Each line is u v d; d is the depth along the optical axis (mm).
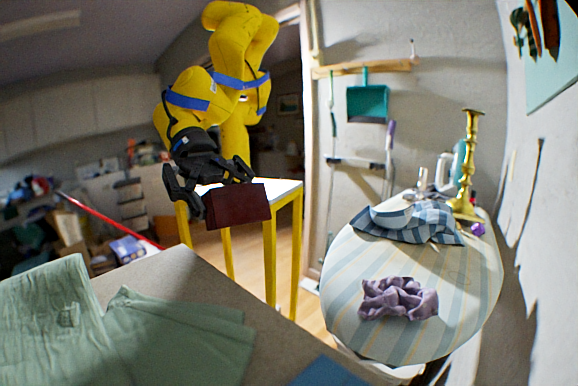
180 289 258
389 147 947
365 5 679
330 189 1322
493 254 317
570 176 108
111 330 182
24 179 1938
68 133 2178
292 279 1016
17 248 1639
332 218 1490
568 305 94
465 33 421
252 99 687
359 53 876
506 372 191
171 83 2511
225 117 419
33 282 162
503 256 424
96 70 2224
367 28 759
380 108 933
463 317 198
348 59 940
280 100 3887
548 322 128
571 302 89
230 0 1250
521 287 253
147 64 2687
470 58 478
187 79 315
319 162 1403
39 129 1866
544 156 195
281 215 3264
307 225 1671
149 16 1407
